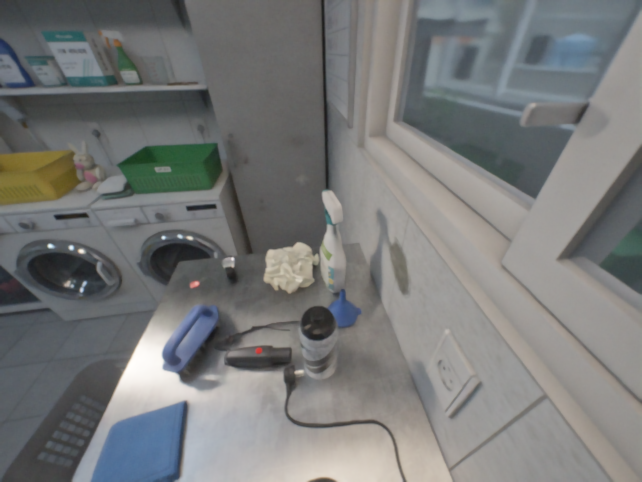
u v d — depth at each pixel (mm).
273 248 1755
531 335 247
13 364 1435
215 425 448
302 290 697
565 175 208
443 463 404
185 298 679
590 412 200
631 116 164
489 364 282
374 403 474
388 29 569
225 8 988
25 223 1186
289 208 1581
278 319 623
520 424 246
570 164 203
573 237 208
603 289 196
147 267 1399
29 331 1604
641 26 155
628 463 178
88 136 1548
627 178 177
